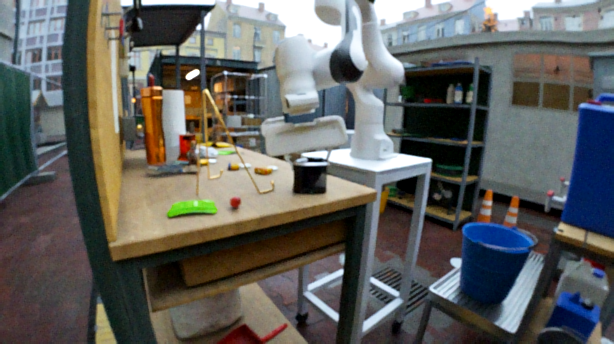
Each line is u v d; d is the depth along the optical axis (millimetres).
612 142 469
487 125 2346
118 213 477
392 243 2191
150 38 3722
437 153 2876
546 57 4193
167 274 565
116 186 520
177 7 2662
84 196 334
